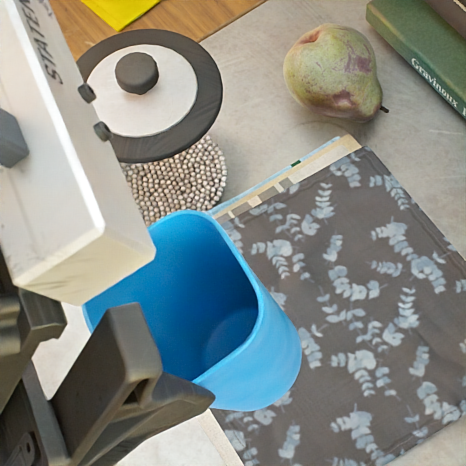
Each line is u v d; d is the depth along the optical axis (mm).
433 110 815
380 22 833
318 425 688
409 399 692
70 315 748
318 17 873
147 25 883
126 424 327
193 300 436
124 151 674
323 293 737
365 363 708
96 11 892
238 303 455
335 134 811
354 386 700
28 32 235
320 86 767
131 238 219
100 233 209
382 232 759
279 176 792
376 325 721
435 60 803
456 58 802
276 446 683
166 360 423
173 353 434
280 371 410
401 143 802
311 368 709
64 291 224
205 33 874
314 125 817
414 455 678
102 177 224
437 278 736
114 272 226
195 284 426
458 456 675
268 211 775
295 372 434
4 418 313
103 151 235
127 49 714
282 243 760
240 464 680
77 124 229
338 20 870
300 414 693
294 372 432
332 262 749
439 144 799
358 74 771
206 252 407
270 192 784
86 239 210
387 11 831
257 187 790
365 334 719
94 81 702
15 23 234
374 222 763
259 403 428
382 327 720
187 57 710
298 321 727
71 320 746
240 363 364
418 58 809
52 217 214
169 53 710
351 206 771
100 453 317
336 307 731
